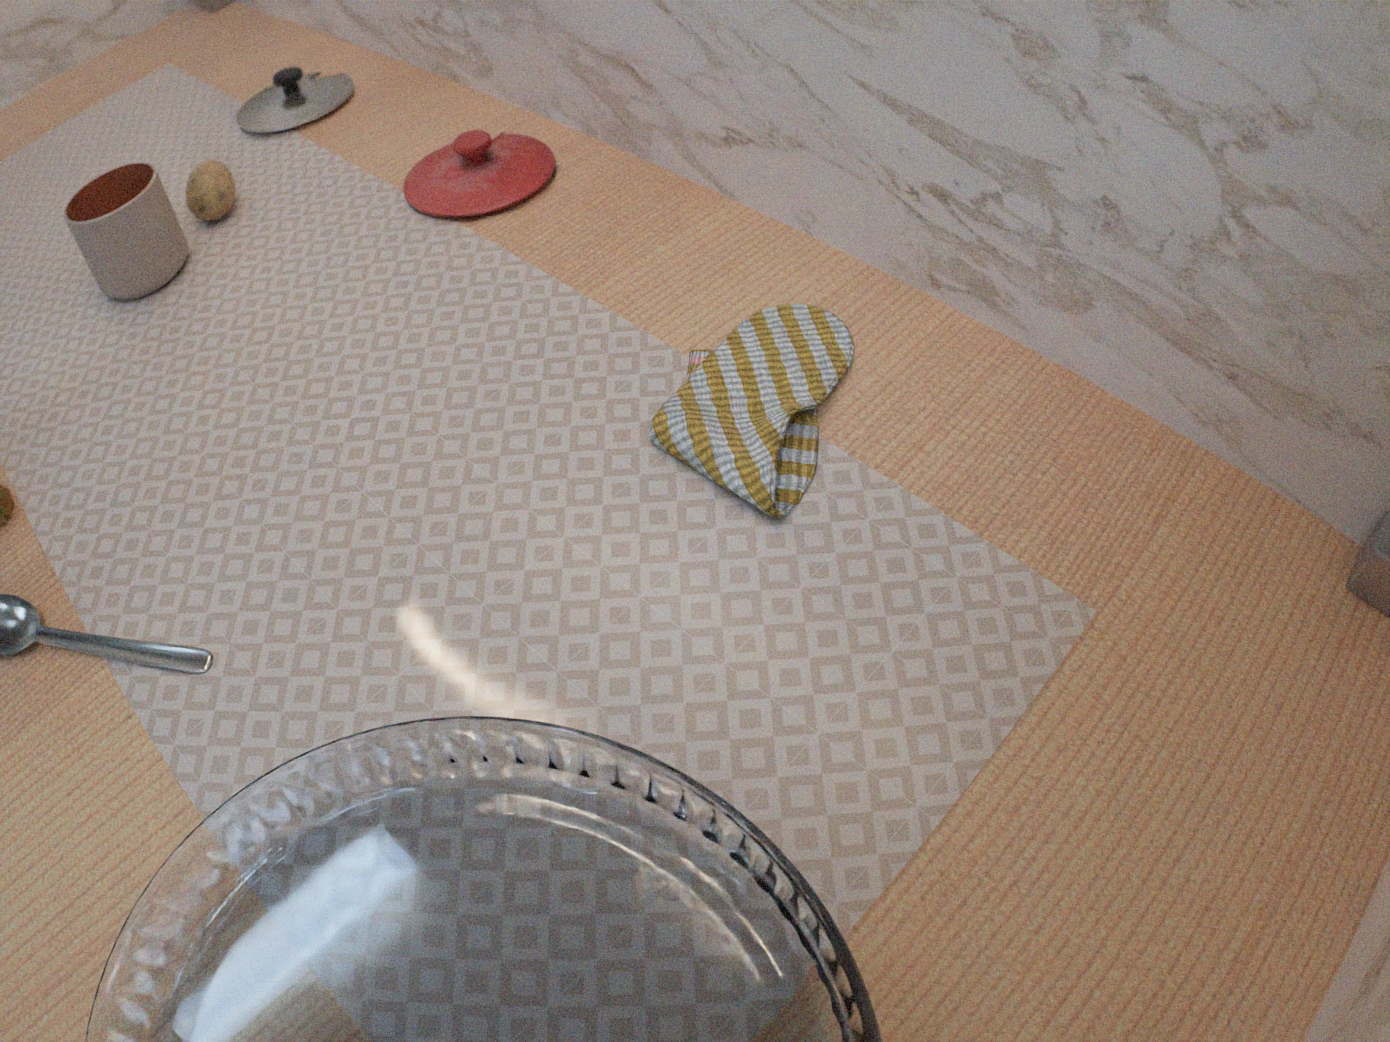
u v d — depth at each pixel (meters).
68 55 0.986
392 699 0.428
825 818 0.386
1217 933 0.339
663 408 0.517
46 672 0.438
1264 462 0.481
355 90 0.834
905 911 0.359
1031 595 0.451
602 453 0.519
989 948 0.346
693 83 0.622
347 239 0.666
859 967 0.345
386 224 0.674
